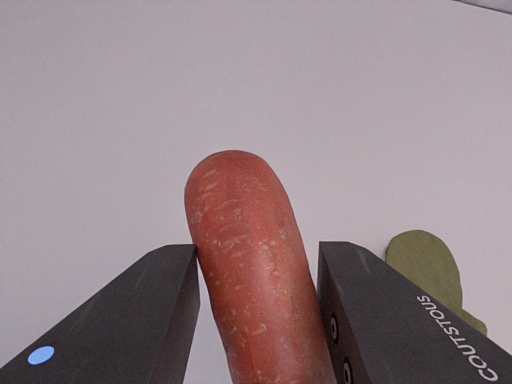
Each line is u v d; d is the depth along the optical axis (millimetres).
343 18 407
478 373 68
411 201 342
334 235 327
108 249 311
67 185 326
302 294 107
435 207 342
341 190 341
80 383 66
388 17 411
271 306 101
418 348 74
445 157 359
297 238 117
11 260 303
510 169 359
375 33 403
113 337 77
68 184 327
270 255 106
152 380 68
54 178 328
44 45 371
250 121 358
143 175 334
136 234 316
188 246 116
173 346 85
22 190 322
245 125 357
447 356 72
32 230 312
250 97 367
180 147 345
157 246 314
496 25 417
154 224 320
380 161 353
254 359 100
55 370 69
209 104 362
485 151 364
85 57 370
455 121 373
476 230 337
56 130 343
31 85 356
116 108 354
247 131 355
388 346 74
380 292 92
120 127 348
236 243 108
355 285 95
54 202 321
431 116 373
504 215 343
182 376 95
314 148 353
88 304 89
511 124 376
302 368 97
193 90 365
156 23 389
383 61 391
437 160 358
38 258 305
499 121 376
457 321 82
